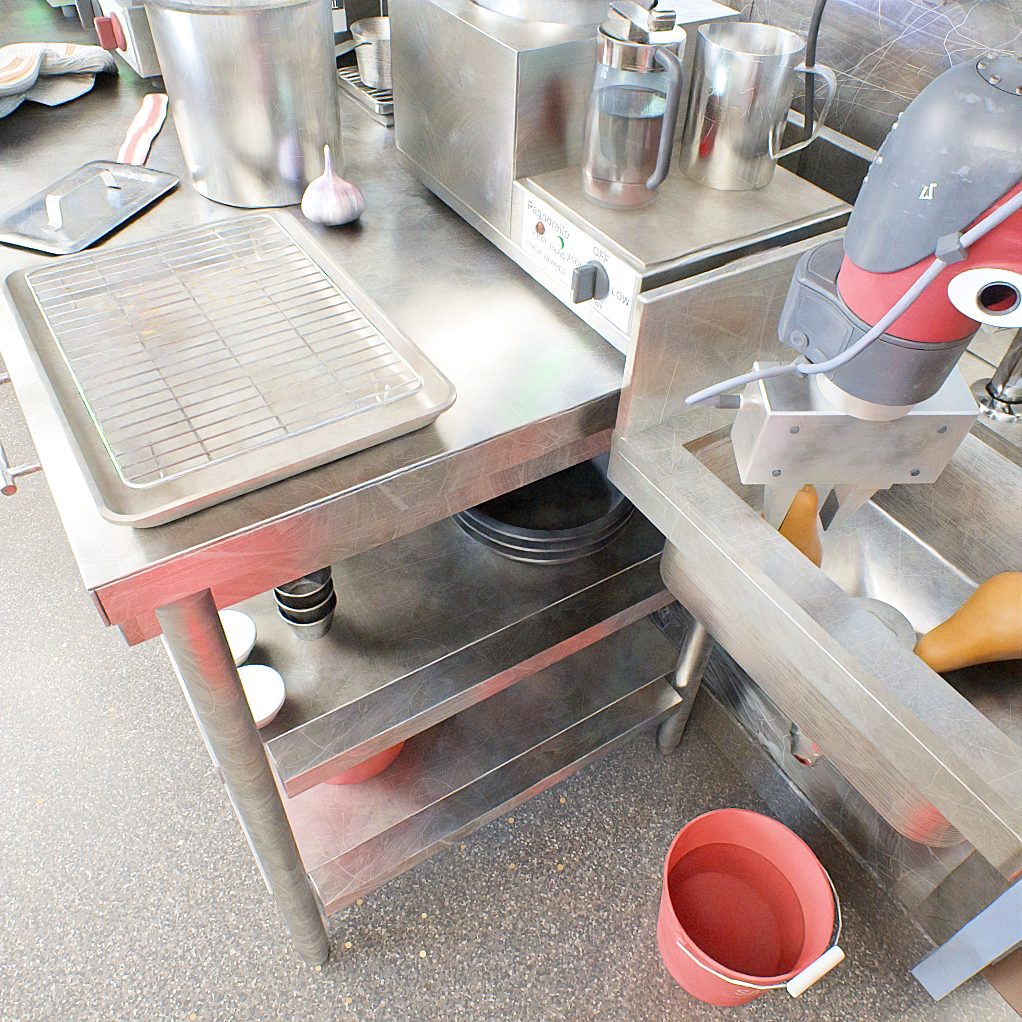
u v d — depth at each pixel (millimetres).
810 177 805
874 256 444
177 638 619
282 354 677
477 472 637
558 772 1175
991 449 687
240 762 754
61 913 1209
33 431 604
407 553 1015
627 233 658
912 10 720
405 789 1147
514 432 631
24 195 846
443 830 1110
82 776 1352
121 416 573
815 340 520
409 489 608
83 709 1434
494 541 955
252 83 759
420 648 922
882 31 749
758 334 665
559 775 1184
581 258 675
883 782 583
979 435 691
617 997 1162
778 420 541
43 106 998
